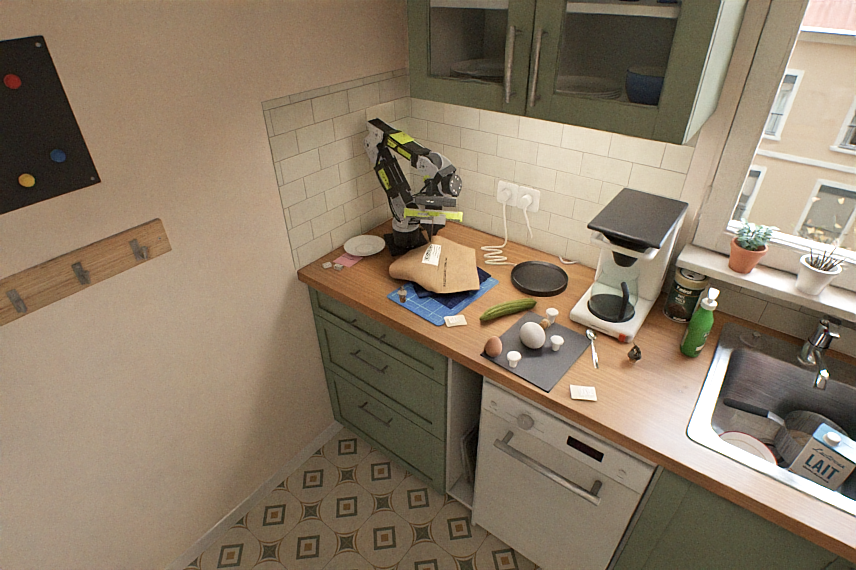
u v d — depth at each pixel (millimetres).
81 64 899
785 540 899
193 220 1212
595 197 1428
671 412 1038
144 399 1271
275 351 1618
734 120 1103
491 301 1397
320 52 1344
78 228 999
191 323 1312
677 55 825
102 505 1270
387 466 1943
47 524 1156
